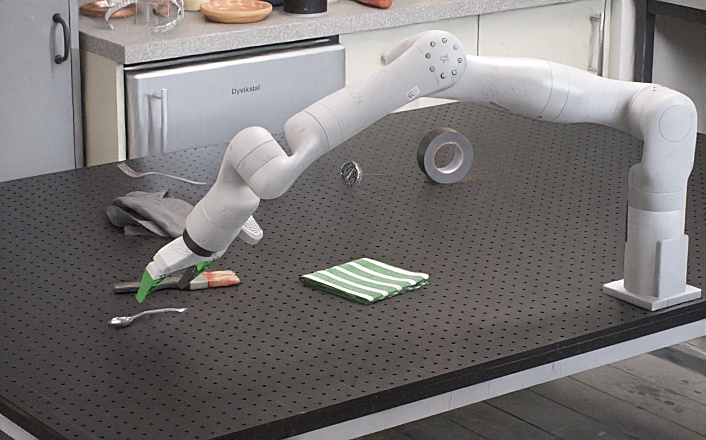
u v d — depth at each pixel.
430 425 4.423
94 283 3.201
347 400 2.717
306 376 2.804
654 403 4.551
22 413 2.687
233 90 4.210
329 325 3.010
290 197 3.690
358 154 3.994
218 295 3.145
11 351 2.898
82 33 4.162
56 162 4.190
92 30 4.178
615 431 4.391
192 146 4.182
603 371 4.748
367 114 2.793
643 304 3.086
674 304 3.103
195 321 3.026
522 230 3.489
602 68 4.909
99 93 4.146
